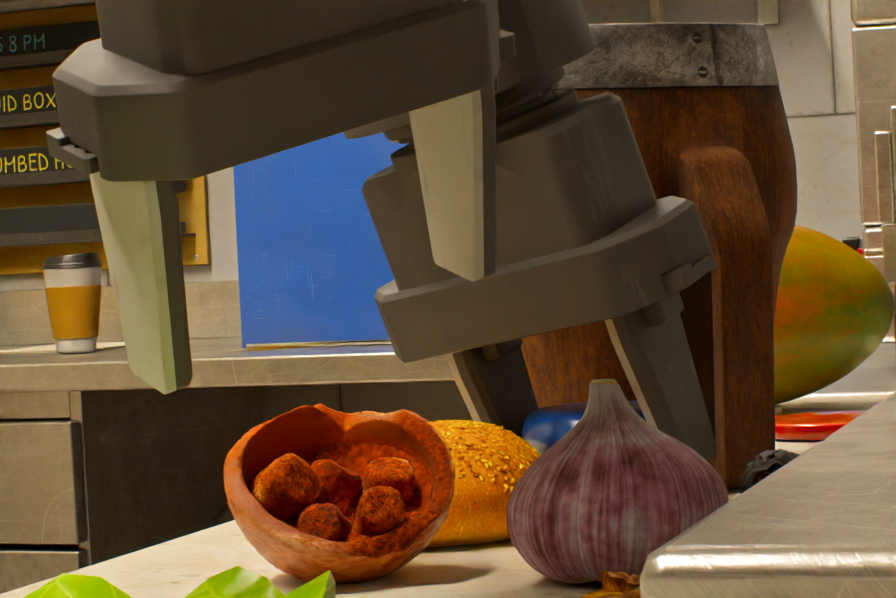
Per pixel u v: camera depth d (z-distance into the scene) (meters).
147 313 0.537
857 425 0.509
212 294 2.598
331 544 0.573
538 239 0.676
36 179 2.637
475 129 0.570
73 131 0.521
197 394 2.428
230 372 2.068
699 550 0.321
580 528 0.547
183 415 2.392
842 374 1.083
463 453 0.650
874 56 1.367
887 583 0.309
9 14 2.687
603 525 0.544
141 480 2.287
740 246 0.751
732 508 0.364
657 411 0.687
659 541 0.548
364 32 0.527
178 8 0.499
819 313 1.051
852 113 2.358
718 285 0.750
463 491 0.641
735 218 0.754
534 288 0.680
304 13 0.517
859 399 1.149
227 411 2.504
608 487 0.547
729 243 0.750
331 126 0.528
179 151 0.506
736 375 0.752
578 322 0.675
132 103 0.503
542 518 0.552
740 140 0.782
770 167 0.791
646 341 0.684
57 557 2.160
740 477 0.697
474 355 0.722
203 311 2.603
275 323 2.207
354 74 0.527
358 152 2.168
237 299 2.588
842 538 0.321
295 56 0.516
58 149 0.525
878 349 1.631
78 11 2.654
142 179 0.511
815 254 1.064
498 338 0.695
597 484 0.548
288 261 2.199
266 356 2.056
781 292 1.050
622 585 0.523
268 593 0.520
